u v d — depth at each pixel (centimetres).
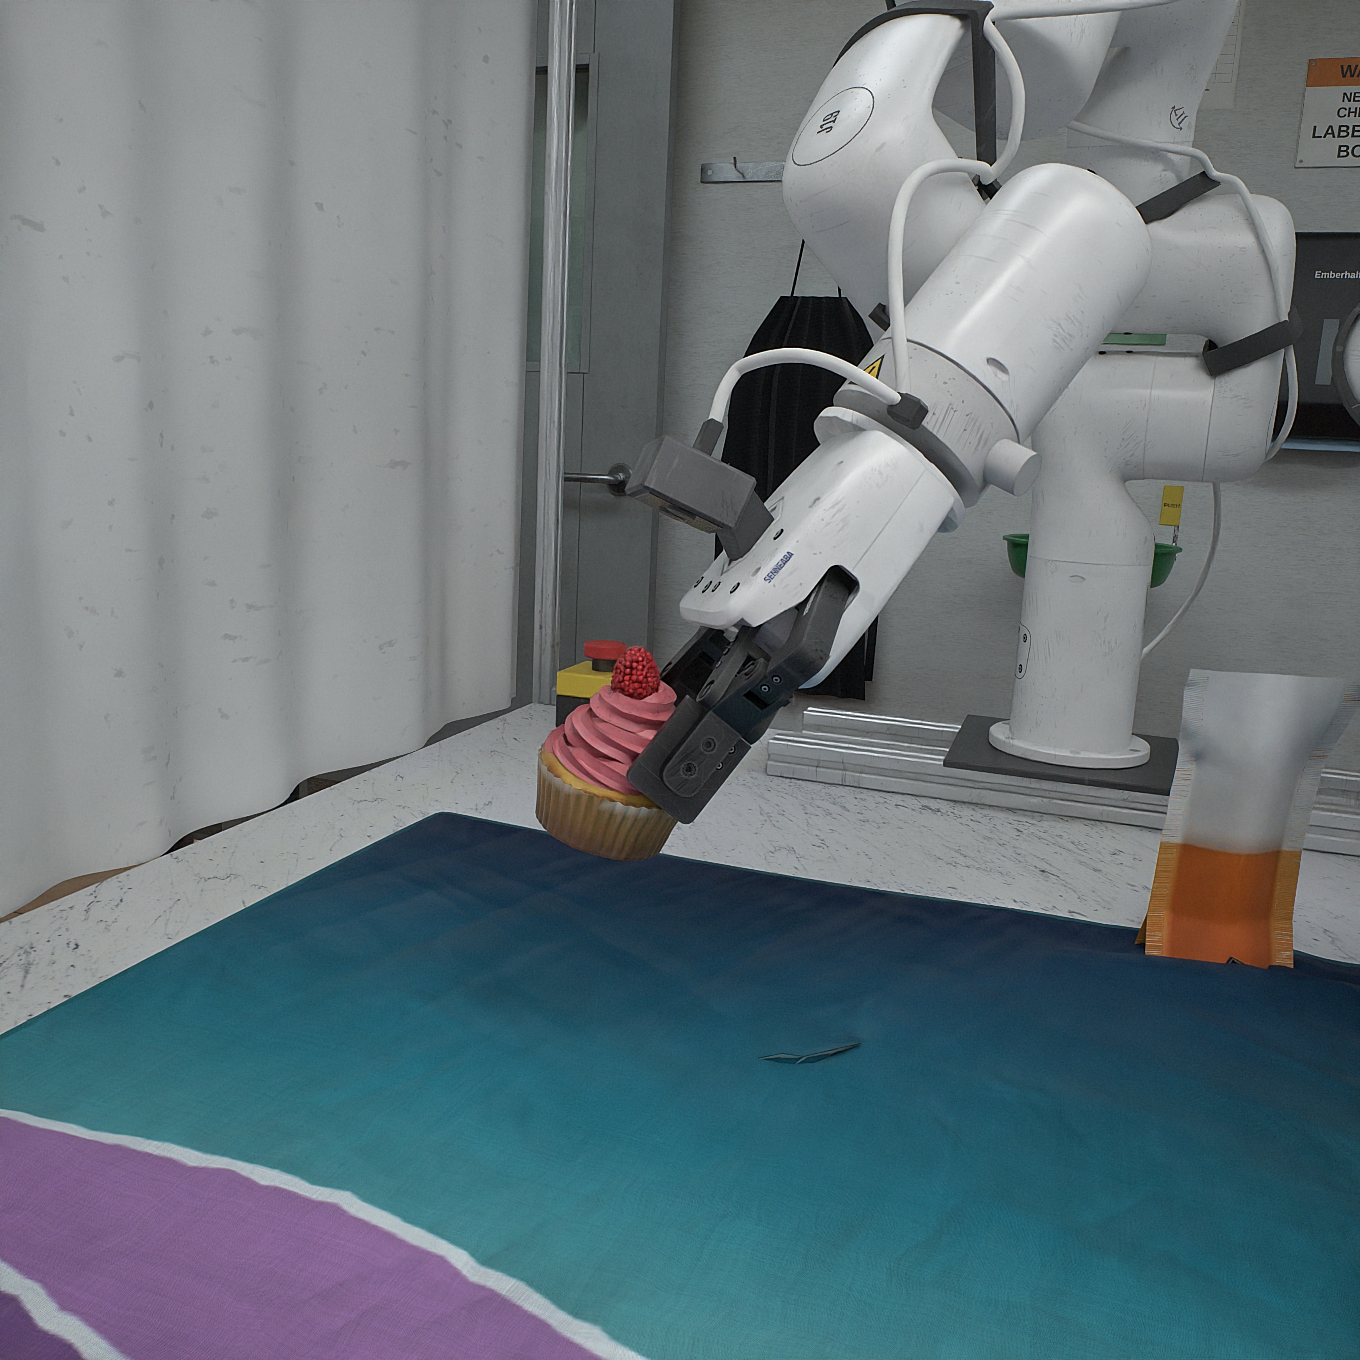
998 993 57.8
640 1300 35.6
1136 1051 52.6
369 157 84.4
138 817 69.1
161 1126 43.4
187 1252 36.7
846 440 46.3
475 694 110.7
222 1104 45.0
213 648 75.3
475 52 98.4
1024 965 60.9
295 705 85.5
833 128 49.7
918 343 46.1
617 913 65.5
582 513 239.1
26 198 59.1
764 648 46.4
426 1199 40.0
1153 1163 44.0
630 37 219.3
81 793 66.5
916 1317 35.5
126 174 63.2
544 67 225.7
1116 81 76.7
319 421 84.8
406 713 96.2
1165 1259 38.6
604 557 239.3
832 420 47.1
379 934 61.2
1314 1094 49.5
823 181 49.4
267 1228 38.1
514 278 107.0
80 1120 43.2
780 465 235.9
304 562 85.3
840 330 228.5
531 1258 37.3
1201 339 211.6
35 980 54.4
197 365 71.4
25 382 60.2
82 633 65.1
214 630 75.2
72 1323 33.5
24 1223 37.6
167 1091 45.7
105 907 63.1
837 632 43.6
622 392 232.0
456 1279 36.2
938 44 49.8
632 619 239.7
